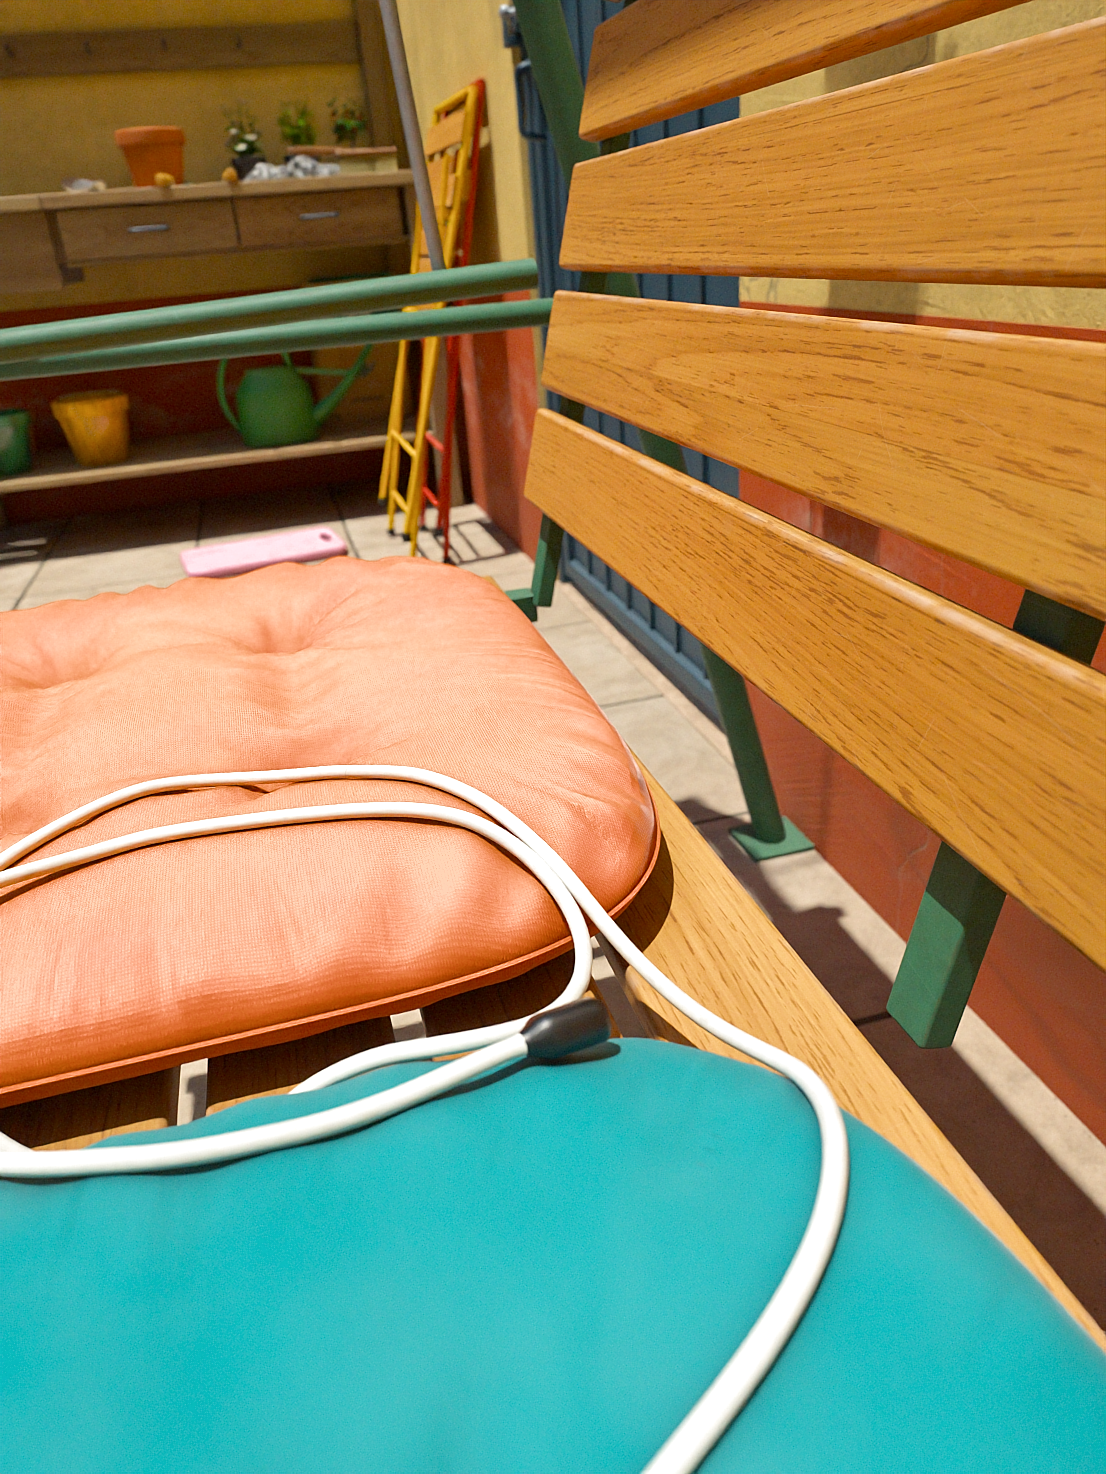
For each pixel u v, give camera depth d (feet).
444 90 8.377
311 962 1.120
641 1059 0.919
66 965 1.108
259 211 8.805
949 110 1.171
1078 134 0.989
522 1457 0.622
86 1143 1.087
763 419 1.543
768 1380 0.641
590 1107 0.843
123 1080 1.168
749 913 1.362
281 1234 0.748
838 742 1.318
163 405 10.918
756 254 1.588
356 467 11.669
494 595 2.141
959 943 1.173
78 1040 1.062
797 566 1.432
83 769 1.545
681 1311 0.681
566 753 1.432
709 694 5.280
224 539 9.758
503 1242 0.727
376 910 1.160
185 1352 0.675
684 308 1.834
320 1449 0.630
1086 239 0.973
